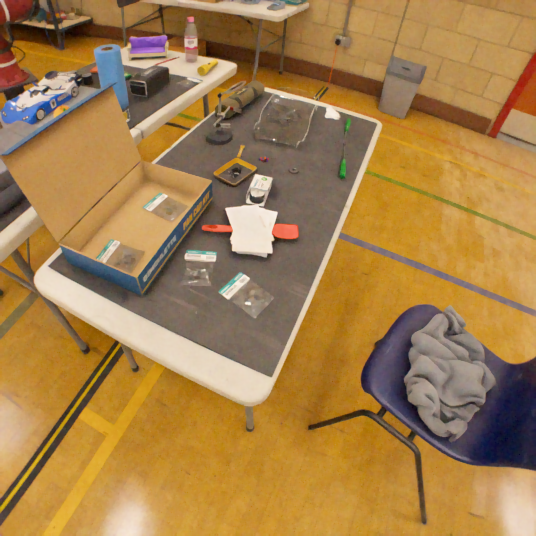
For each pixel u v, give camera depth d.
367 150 1.186
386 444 1.254
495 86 2.712
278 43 3.276
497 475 1.187
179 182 0.935
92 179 0.782
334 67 3.231
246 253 0.833
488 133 3.009
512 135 3.062
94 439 1.174
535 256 2.004
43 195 0.666
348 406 1.347
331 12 2.866
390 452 1.235
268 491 1.124
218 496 1.100
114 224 0.856
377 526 1.066
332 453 1.225
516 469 1.203
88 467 1.108
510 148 2.919
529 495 1.146
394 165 2.470
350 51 3.056
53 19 3.392
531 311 1.717
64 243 0.735
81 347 1.345
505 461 0.709
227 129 1.187
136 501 1.060
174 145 1.109
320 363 1.460
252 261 0.820
